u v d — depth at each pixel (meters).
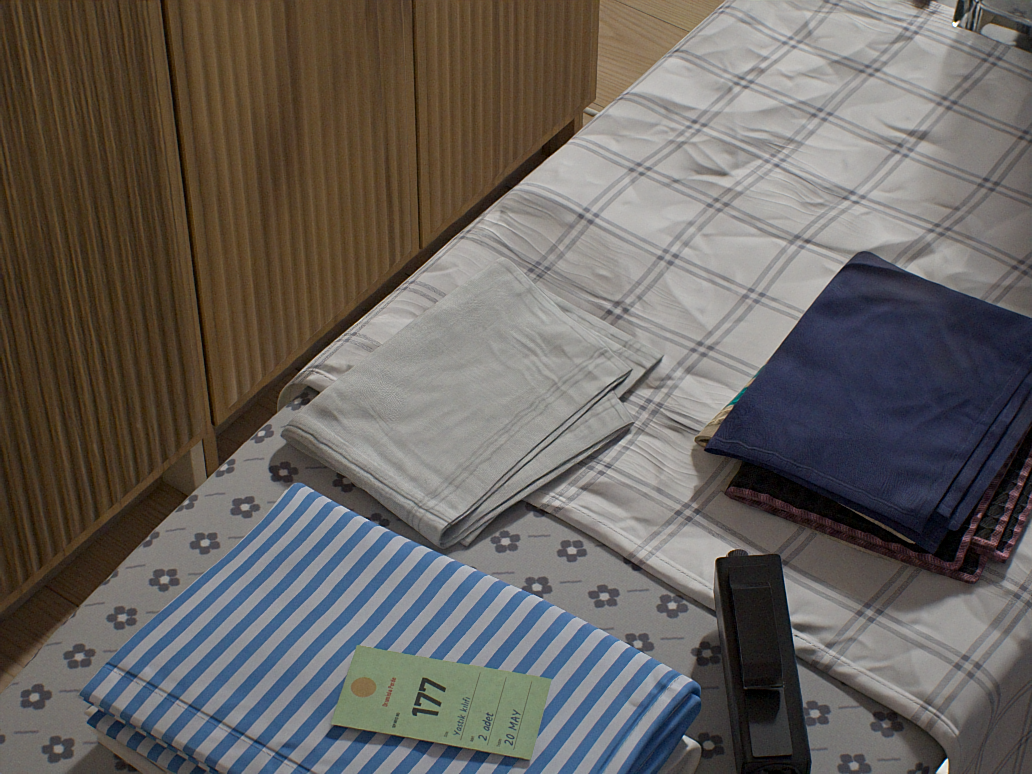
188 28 2.018
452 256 1.333
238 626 1.082
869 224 1.359
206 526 1.192
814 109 1.435
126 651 1.075
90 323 2.085
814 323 1.259
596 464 1.222
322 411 1.227
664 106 1.433
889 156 1.403
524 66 2.540
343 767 1.026
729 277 1.326
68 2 1.875
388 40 2.289
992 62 1.468
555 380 1.254
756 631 1.089
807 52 1.475
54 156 1.944
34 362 2.044
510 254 1.336
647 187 1.381
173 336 2.203
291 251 2.310
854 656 1.133
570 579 1.169
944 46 1.480
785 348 1.249
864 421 1.207
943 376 1.231
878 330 1.255
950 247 1.346
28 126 1.901
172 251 2.142
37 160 1.928
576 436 1.228
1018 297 1.316
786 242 1.348
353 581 1.102
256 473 1.218
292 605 1.091
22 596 2.301
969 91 1.448
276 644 1.074
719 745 1.098
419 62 2.358
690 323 1.299
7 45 1.838
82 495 2.191
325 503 1.137
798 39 1.484
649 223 1.358
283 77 2.168
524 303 1.295
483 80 2.478
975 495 1.179
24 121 1.895
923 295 1.275
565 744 1.036
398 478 1.200
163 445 2.270
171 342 2.204
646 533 1.188
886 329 1.256
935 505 1.169
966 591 1.159
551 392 1.247
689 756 1.080
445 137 2.462
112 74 1.961
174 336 2.205
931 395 1.221
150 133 2.040
